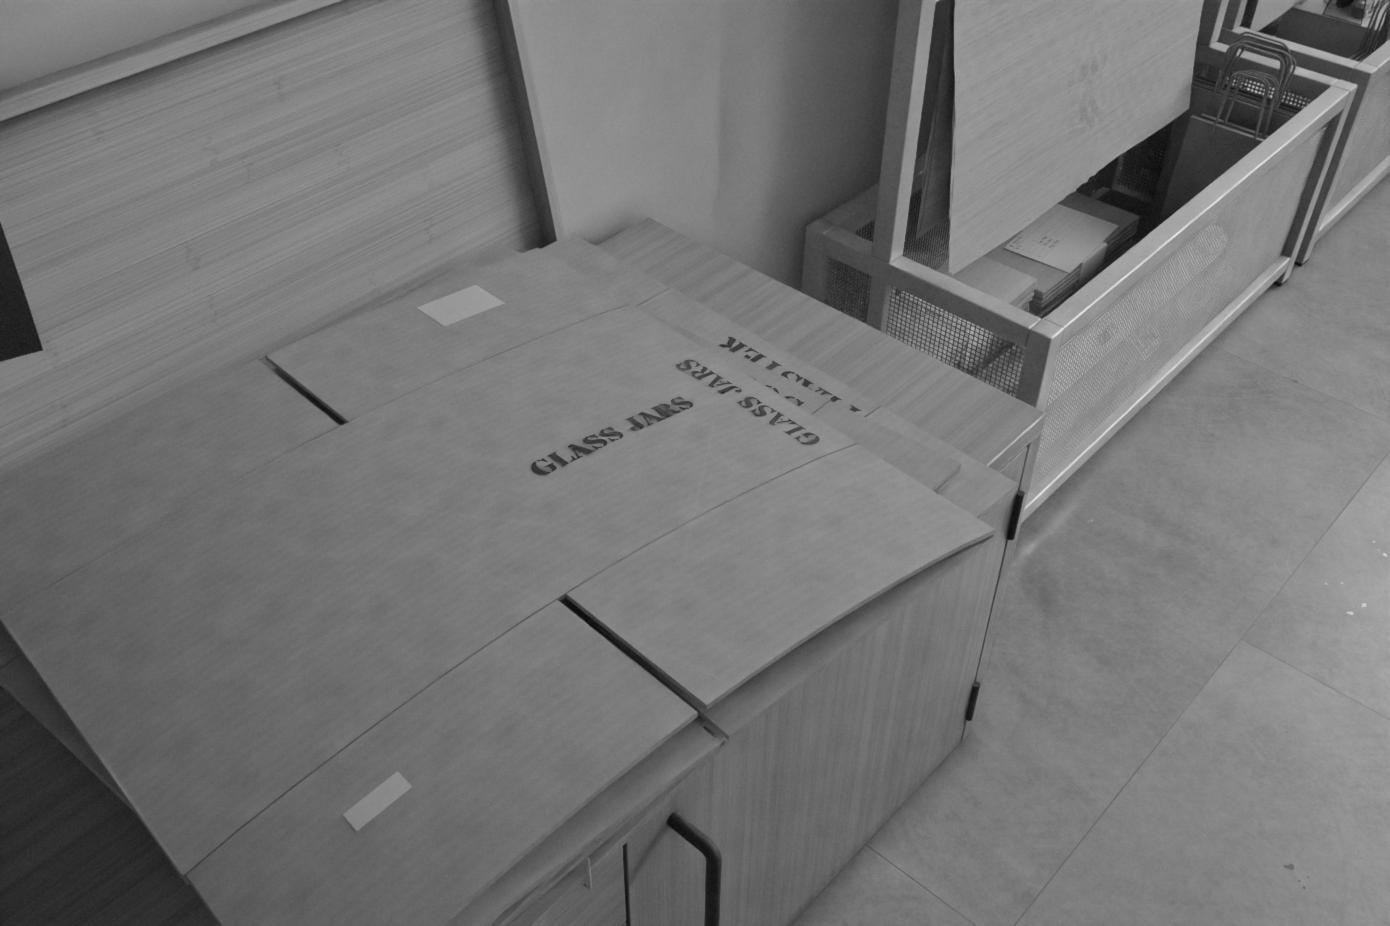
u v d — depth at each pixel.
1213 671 1.358
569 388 0.845
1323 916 1.152
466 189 1.026
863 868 1.185
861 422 0.858
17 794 0.764
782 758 0.940
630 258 1.194
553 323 0.914
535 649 0.657
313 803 0.605
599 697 0.630
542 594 0.687
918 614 1.019
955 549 0.734
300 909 0.569
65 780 0.771
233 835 0.600
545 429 0.807
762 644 0.654
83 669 0.681
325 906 0.568
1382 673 1.357
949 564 0.745
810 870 1.108
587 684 0.637
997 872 1.183
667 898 0.897
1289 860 1.193
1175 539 1.502
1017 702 1.326
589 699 0.630
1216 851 1.200
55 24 0.773
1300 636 1.394
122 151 0.823
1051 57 1.450
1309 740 1.293
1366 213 2.043
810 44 1.344
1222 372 1.737
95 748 0.645
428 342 0.890
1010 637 1.391
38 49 0.772
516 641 0.663
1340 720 1.312
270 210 0.909
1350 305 1.855
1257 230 1.706
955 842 1.206
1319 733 1.300
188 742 0.640
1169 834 1.213
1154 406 1.683
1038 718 1.312
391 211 0.982
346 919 0.563
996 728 1.302
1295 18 2.103
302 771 0.618
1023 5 1.369
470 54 0.991
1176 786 1.252
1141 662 1.366
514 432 0.804
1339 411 1.678
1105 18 1.510
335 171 0.937
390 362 0.870
